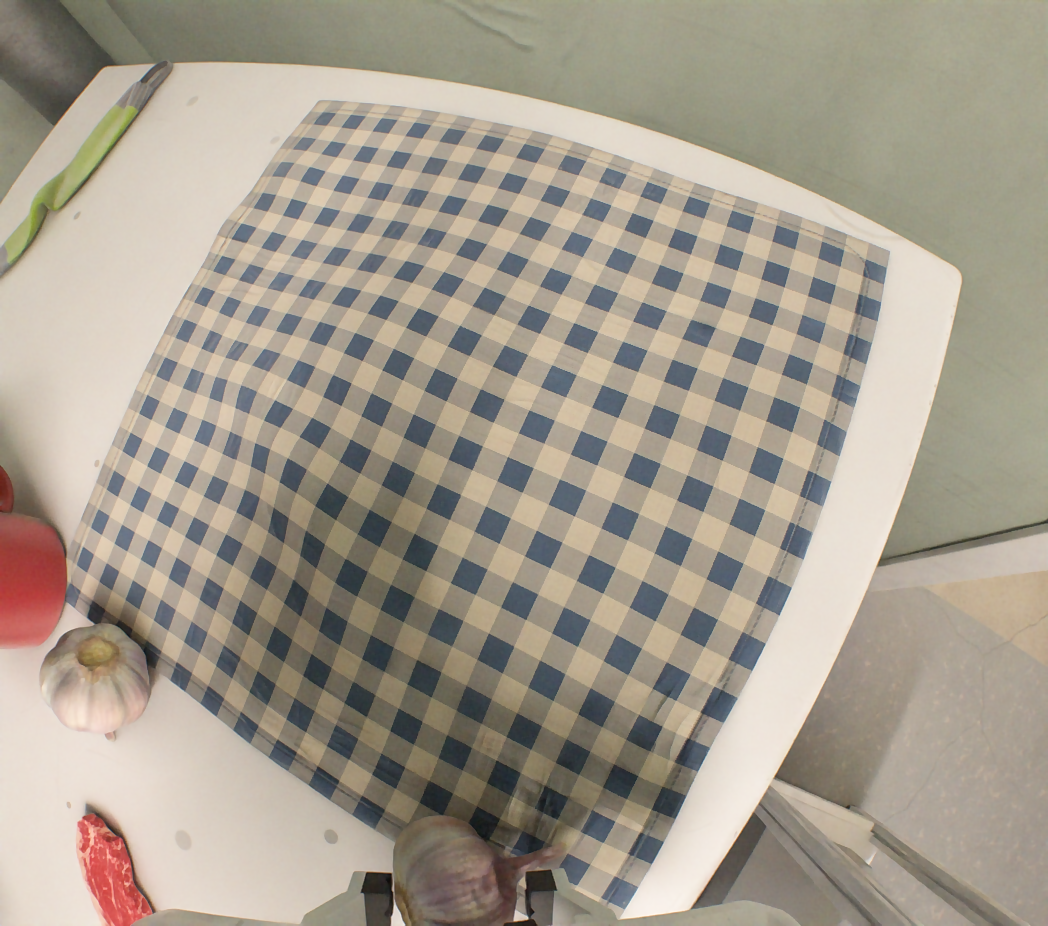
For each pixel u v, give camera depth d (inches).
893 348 8.02
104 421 10.99
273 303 10.39
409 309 9.75
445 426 9.29
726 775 7.72
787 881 31.29
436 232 9.91
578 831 7.97
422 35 14.31
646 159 9.38
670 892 7.60
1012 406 14.97
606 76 13.14
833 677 41.38
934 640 39.80
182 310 10.84
